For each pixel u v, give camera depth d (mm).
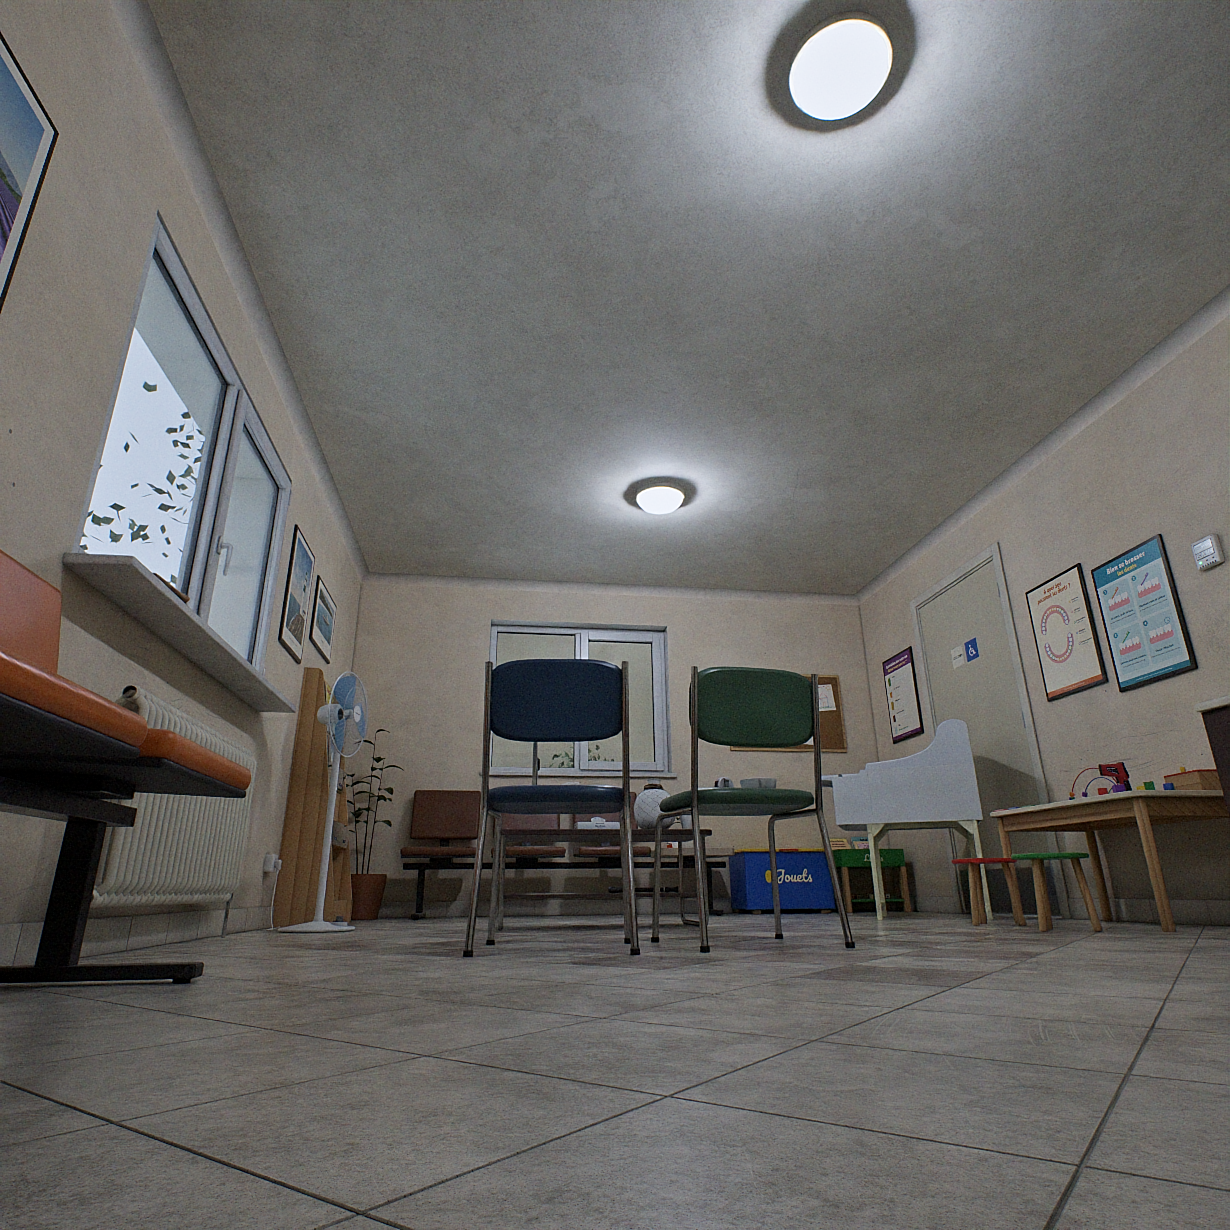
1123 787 3088
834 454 4380
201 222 2713
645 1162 484
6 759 1280
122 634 2273
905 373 3696
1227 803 2699
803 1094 641
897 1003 1138
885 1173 462
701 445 4278
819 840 5790
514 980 1480
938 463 4484
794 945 2318
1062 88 2382
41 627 1702
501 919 3316
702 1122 566
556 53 2268
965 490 4792
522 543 5463
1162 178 2689
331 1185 451
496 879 2508
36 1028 996
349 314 3284
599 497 4834
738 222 2849
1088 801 3144
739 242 2938
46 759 1277
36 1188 451
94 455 2080
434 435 4160
